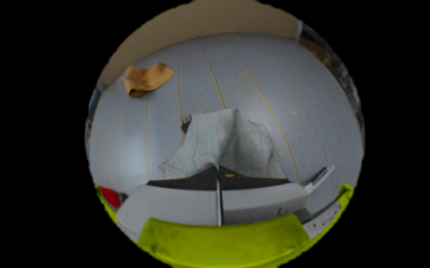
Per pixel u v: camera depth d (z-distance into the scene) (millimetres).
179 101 252
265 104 244
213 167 95
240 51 332
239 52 329
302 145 208
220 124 148
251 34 417
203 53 331
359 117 1238
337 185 165
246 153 178
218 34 412
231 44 356
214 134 130
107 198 107
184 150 166
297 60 331
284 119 230
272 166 185
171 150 210
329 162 190
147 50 355
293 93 259
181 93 261
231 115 175
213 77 278
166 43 376
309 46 643
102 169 186
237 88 262
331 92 275
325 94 267
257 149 169
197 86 267
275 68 296
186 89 265
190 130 191
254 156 168
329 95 267
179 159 159
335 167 184
